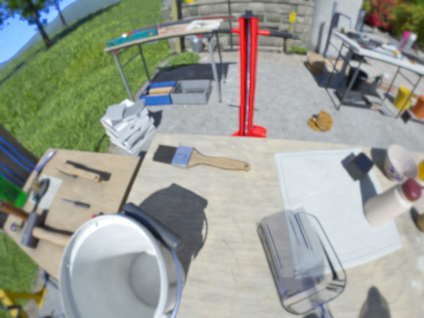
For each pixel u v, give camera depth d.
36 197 0.423
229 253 0.247
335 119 1.488
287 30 2.525
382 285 0.156
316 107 1.624
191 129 1.595
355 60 2.441
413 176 0.220
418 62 0.870
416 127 1.280
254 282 0.213
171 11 2.556
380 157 0.308
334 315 0.154
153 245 0.140
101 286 0.162
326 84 1.906
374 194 0.258
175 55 2.986
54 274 0.281
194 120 1.671
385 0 4.288
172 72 2.472
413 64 0.864
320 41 2.378
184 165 0.345
